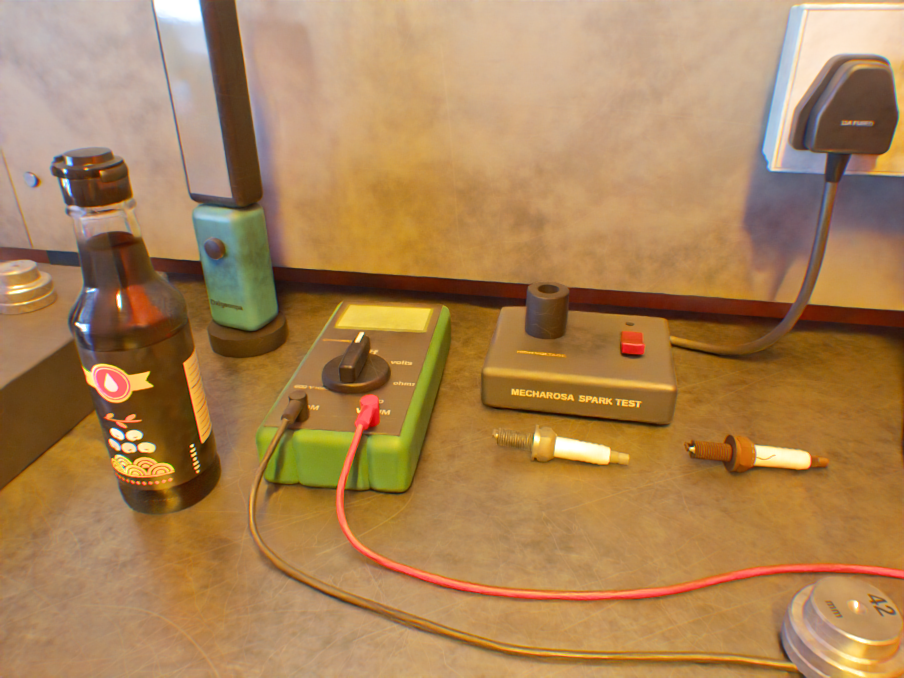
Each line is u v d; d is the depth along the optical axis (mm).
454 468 358
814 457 350
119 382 289
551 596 281
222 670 255
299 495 341
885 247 432
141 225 534
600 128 432
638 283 475
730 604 280
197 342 484
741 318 509
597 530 317
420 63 436
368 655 260
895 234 427
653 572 295
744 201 436
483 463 361
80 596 286
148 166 508
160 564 302
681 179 437
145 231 536
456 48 427
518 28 415
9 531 321
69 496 342
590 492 340
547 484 346
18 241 565
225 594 287
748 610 277
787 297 459
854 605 248
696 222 448
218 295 456
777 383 428
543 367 390
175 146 497
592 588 288
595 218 460
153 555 306
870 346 469
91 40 472
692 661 256
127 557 305
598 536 314
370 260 508
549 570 296
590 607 279
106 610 280
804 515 325
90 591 289
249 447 376
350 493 342
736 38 394
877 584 288
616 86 419
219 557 305
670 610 277
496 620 274
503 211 470
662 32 401
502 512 328
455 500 336
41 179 532
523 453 369
